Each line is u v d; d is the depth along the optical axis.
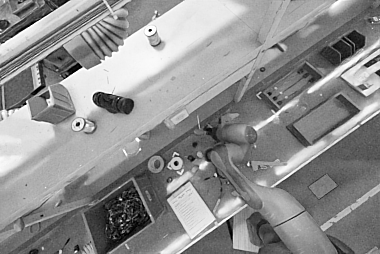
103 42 0.298
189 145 0.943
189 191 0.866
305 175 1.491
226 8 0.538
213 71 0.477
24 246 0.934
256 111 0.935
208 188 0.859
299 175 1.499
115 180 0.959
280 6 0.356
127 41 0.570
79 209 0.942
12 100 1.390
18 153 0.510
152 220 0.702
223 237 1.458
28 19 1.571
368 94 0.847
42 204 0.987
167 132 0.990
